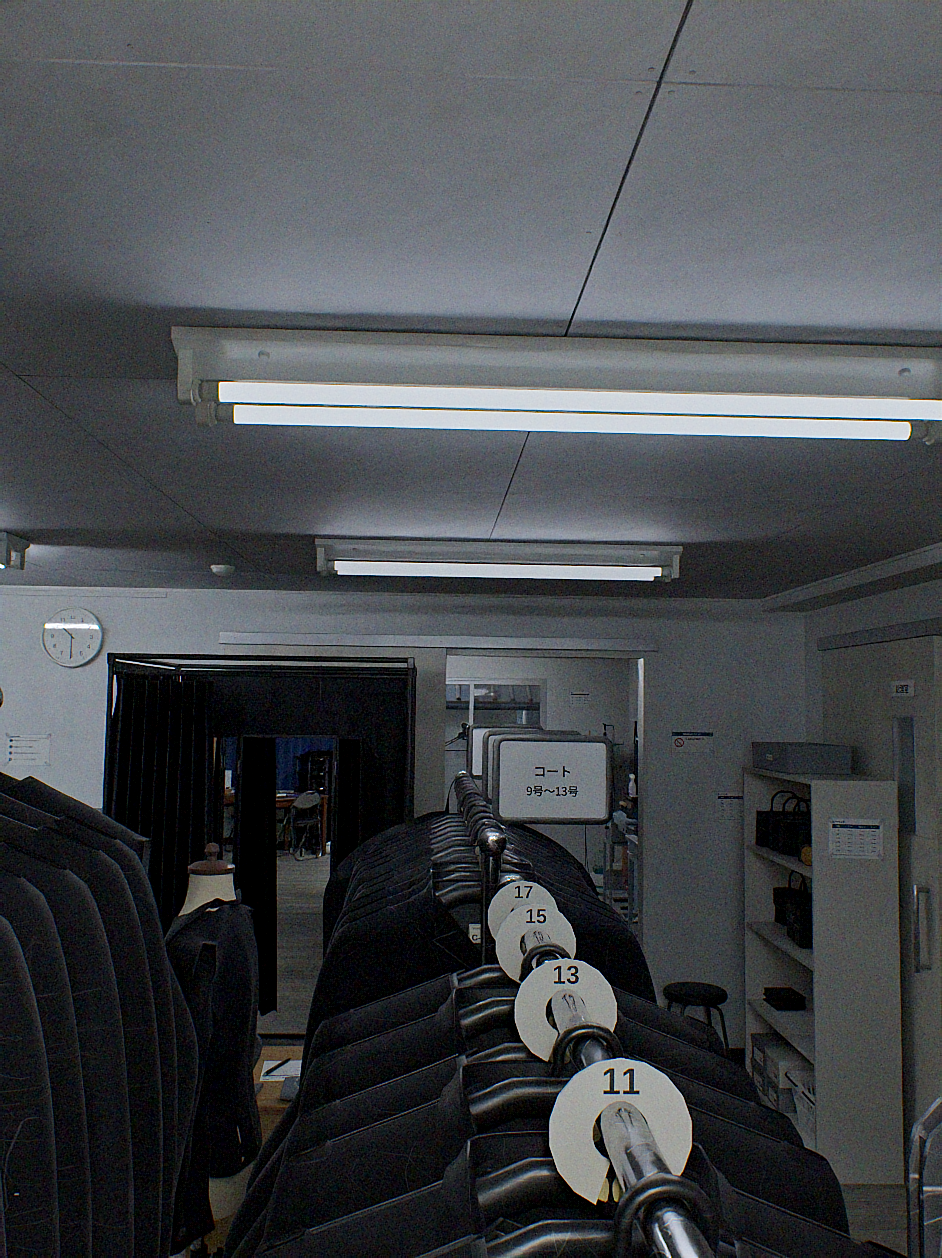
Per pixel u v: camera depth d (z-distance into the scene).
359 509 3.122
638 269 1.386
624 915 8.151
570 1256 0.614
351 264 1.383
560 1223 0.621
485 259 1.362
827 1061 4.065
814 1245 0.687
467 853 1.810
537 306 1.519
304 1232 0.712
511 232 1.283
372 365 1.667
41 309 1.559
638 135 1.073
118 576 4.892
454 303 1.512
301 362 1.661
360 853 2.485
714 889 5.376
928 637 4.033
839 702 4.893
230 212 1.241
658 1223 0.461
